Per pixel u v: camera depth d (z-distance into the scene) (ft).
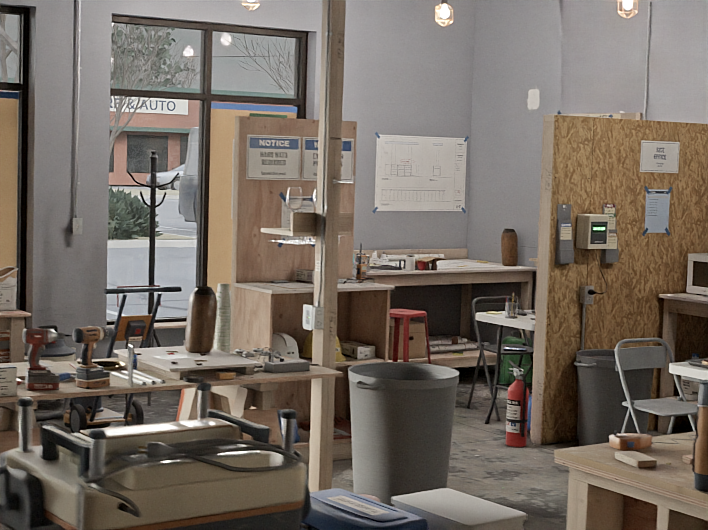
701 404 10.474
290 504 9.085
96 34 30.446
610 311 27.638
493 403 28.836
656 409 23.028
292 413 9.115
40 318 30.275
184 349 20.116
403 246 35.732
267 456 8.897
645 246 28.047
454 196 36.537
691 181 28.657
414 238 35.911
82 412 26.065
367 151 34.836
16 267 30.574
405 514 9.634
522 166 34.897
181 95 32.248
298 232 20.439
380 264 33.330
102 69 30.598
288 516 9.092
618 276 27.682
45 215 30.137
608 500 11.924
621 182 27.505
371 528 9.295
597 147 27.050
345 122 25.979
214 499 8.723
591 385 26.195
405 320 30.605
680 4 30.205
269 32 33.441
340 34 20.215
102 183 30.834
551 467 24.945
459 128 36.443
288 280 25.563
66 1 29.984
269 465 8.915
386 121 35.088
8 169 30.171
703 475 10.504
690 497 10.640
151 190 30.133
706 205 28.980
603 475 11.466
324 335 20.503
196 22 32.299
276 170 25.205
